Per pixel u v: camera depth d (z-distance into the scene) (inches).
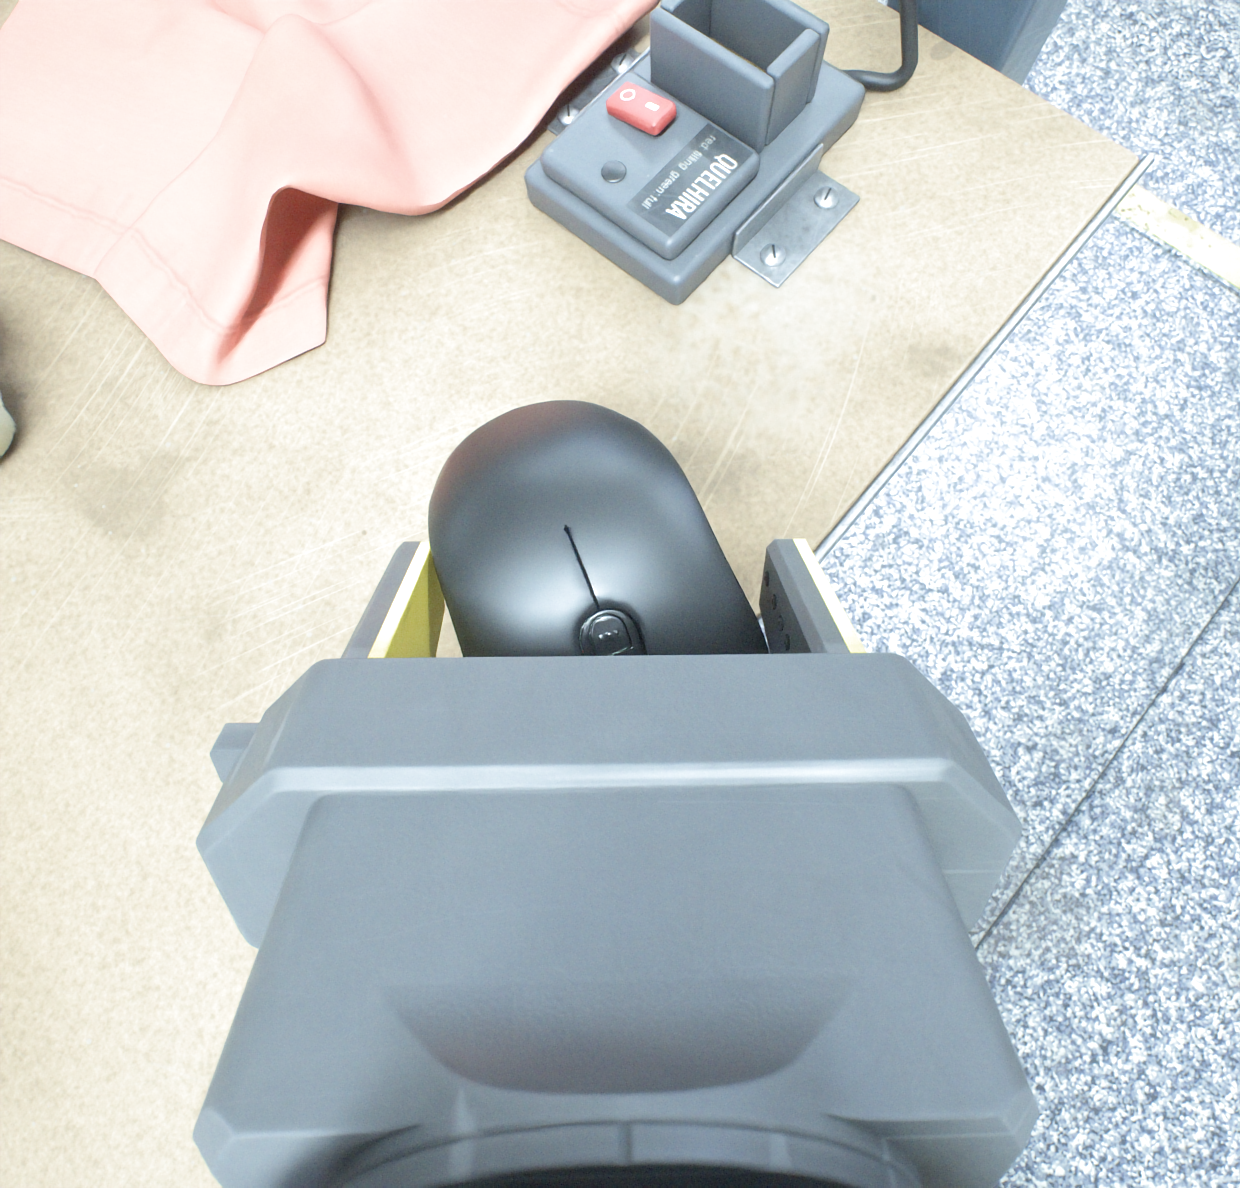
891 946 3.31
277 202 11.11
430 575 6.85
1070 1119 33.98
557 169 10.47
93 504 10.65
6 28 12.70
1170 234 44.27
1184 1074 34.18
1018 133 11.41
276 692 9.90
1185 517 40.25
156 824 9.57
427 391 10.82
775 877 3.58
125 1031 9.01
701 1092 2.60
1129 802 37.04
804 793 3.99
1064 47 47.77
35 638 10.22
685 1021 3.03
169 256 11.32
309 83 11.01
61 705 9.99
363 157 10.50
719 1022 3.02
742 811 3.89
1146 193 44.99
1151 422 41.59
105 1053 8.96
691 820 3.84
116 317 11.36
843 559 40.56
